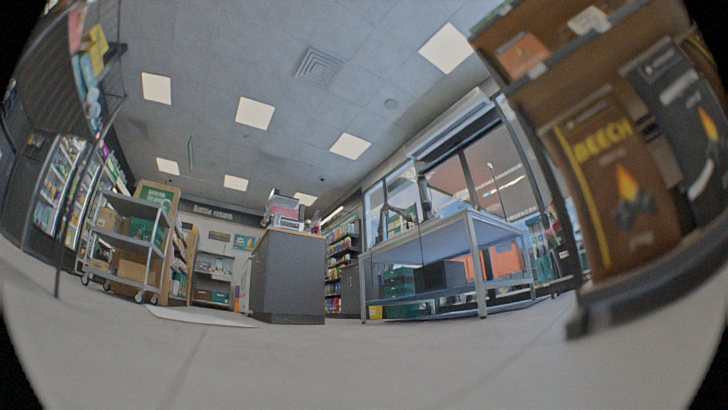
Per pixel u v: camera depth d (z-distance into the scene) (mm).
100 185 2128
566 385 138
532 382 185
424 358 458
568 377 153
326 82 2892
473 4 1810
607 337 198
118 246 1420
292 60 2528
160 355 268
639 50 202
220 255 5271
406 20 2105
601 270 293
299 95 3070
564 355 225
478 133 2889
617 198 271
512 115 2542
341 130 3807
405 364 422
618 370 98
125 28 1237
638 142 229
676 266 117
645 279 174
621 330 186
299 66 2618
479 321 1098
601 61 306
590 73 353
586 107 360
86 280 869
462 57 2515
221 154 4064
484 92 2816
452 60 2575
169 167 4155
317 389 278
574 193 372
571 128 389
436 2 1861
